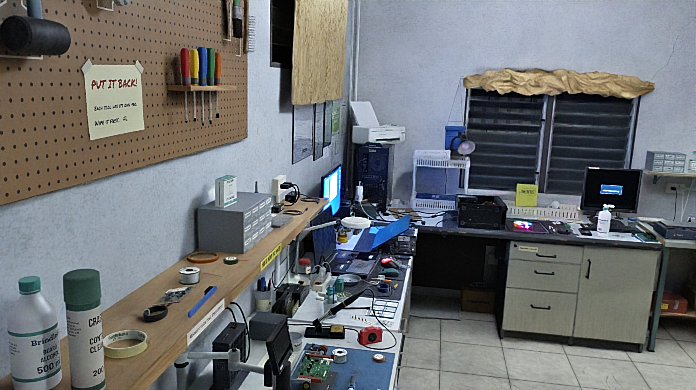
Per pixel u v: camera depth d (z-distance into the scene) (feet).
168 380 5.218
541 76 12.961
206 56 5.028
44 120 3.266
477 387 10.424
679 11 12.579
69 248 3.671
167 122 4.726
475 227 11.941
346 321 7.311
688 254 13.554
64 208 3.594
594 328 11.957
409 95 13.923
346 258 9.671
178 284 4.639
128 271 4.402
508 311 12.197
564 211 13.120
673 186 13.226
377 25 13.725
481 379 10.712
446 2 13.359
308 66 8.960
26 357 2.940
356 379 5.885
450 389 10.322
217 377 5.486
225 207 5.553
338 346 6.619
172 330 3.806
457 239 14.244
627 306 11.751
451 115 13.848
